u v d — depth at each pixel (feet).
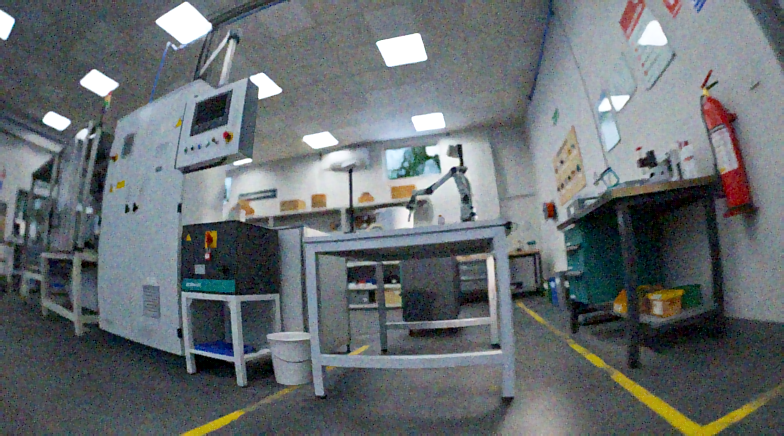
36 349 3.265
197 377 4.735
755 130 2.647
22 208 19.582
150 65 12.307
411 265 10.289
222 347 5.180
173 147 6.131
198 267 5.256
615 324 6.875
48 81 10.184
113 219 6.332
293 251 6.545
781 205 2.214
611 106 8.012
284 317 6.277
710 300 3.955
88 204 6.275
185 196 5.879
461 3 11.433
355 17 12.024
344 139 23.726
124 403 2.804
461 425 3.227
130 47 10.665
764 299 2.460
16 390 1.558
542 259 20.145
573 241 6.919
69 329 5.773
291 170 26.063
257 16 11.117
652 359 3.752
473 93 18.376
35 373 2.332
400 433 3.153
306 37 12.875
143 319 5.404
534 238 20.578
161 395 3.493
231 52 5.695
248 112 5.106
